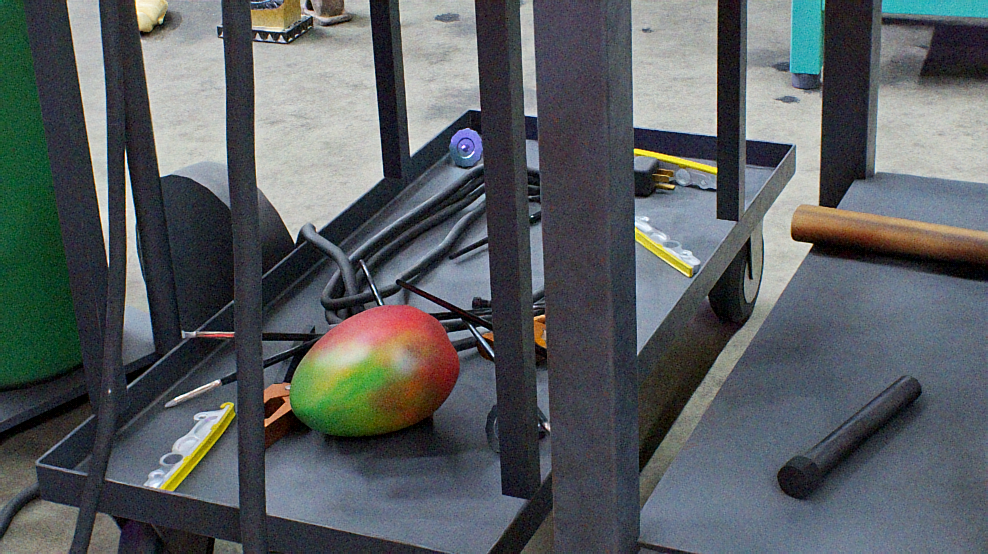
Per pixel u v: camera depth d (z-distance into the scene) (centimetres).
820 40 225.3
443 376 125.3
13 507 146.2
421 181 172.0
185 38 259.5
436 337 125.7
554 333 87.7
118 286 111.7
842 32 132.3
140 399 133.7
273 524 116.1
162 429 131.7
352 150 216.5
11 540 143.5
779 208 194.9
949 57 236.3
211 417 131.4
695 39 248.0
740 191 152.6
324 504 121.5
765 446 102.4
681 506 97.3
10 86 146.6
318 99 233.4
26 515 146.7
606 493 90.5
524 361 111.6
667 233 158.5
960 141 209.8
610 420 88.6
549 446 126.9
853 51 132.6
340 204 201.8
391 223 163.3
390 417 124.8
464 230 161.2
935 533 93.8
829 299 118.7
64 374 159.1
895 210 131.1
